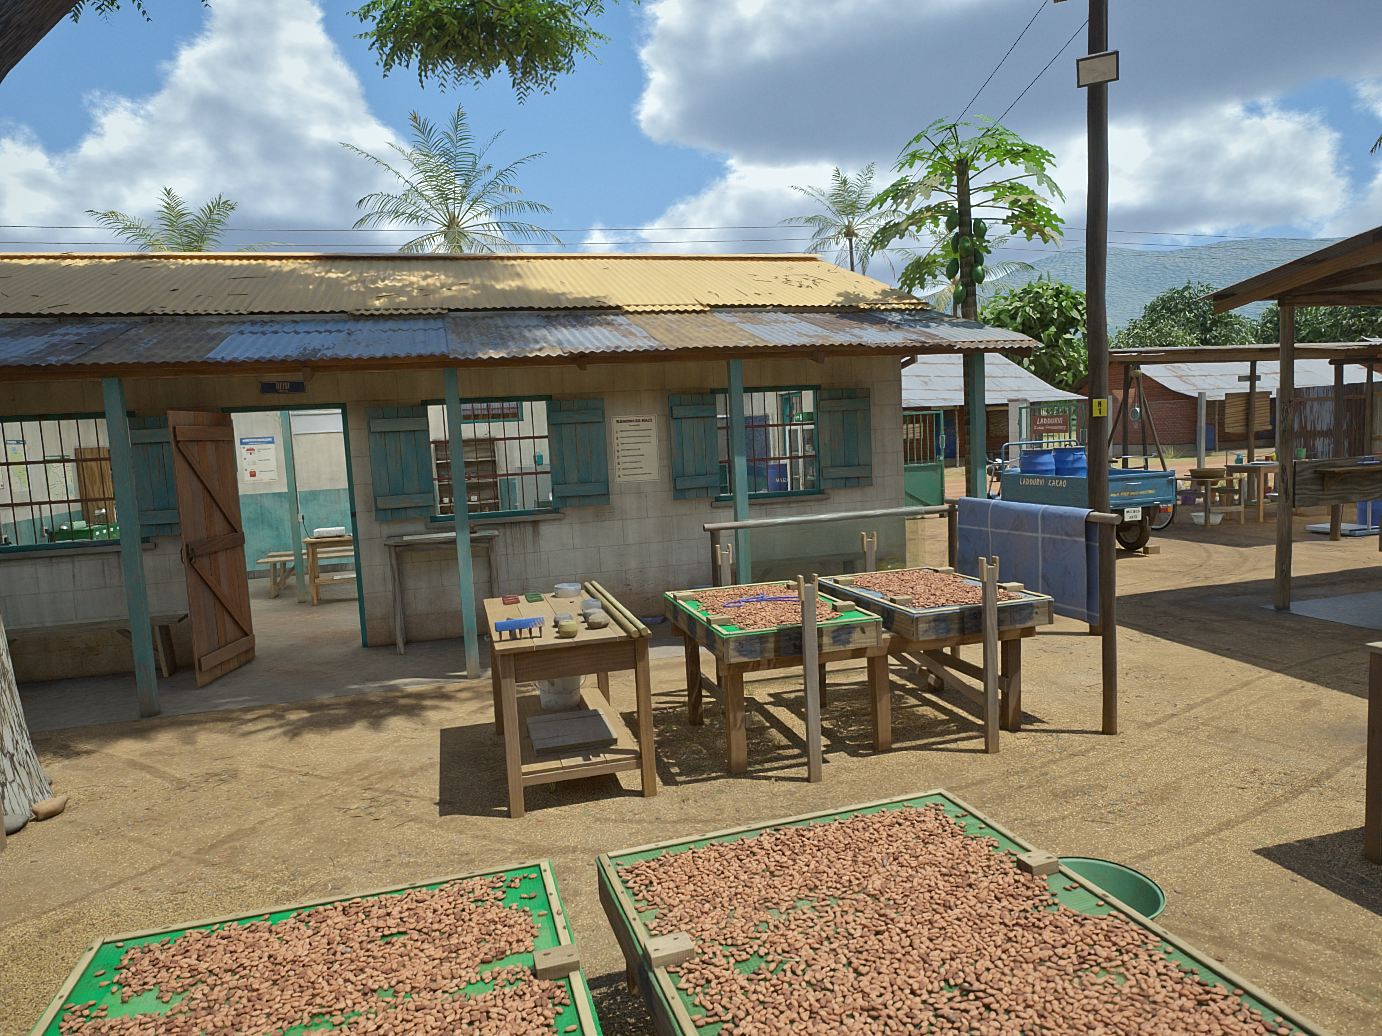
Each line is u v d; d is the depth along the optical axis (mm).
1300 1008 2468
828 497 8503
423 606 7635
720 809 3950
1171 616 7175
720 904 2321
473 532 7437
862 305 8370
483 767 4614
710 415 8085
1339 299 7116
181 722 5668
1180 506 15083
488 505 12735
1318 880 3120
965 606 4425
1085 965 1986
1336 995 2514
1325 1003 2483
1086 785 4012
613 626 4205
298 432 11976
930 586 4981
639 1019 2563
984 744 4478
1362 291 7615
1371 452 15081
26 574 6836
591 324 7298
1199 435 16626
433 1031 1875
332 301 7592
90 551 6906
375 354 5917
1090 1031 1764
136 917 3275
